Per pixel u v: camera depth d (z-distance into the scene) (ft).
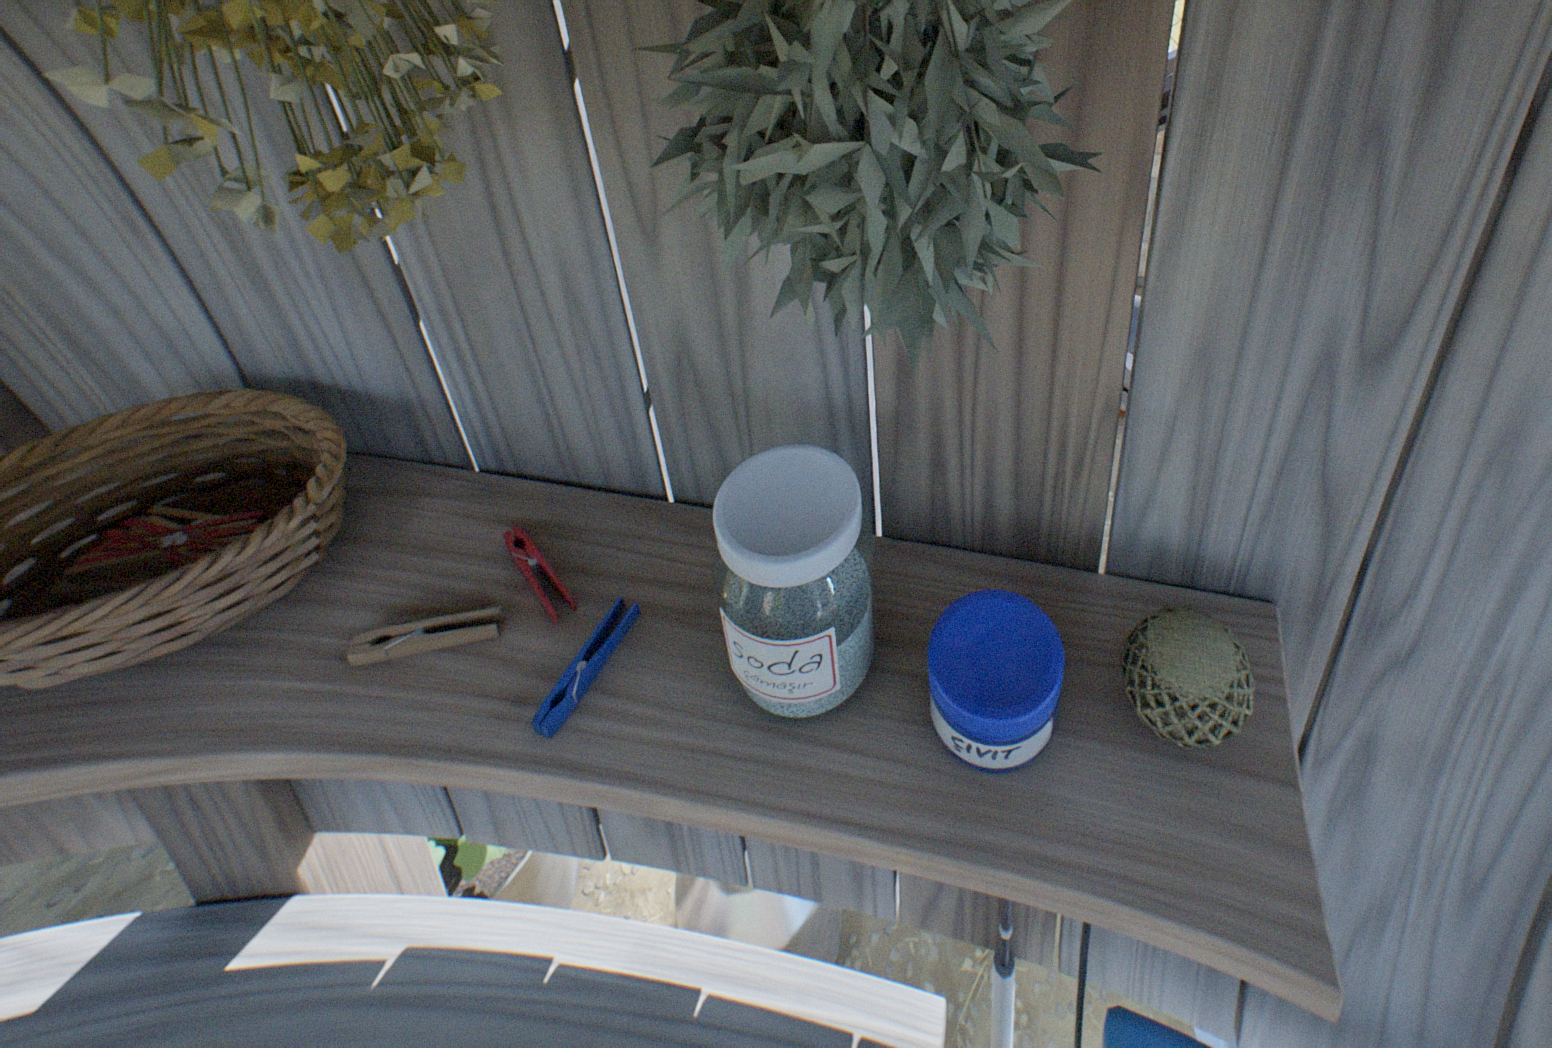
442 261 1.866
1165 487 1.813
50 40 1.728
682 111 1.569
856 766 1.658
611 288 1.820
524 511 2.094
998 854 1.553
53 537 2.038
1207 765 1.662
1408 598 1.852
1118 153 1.455
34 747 1.809
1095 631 1.859
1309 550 1.828
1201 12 1.309
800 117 0.948
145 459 2.253
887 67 0.941
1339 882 2.397
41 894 6.055
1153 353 1.646
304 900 3.349
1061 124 1.158
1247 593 1.927
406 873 3.819
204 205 1.894
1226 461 1.747
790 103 1.032
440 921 3.249
